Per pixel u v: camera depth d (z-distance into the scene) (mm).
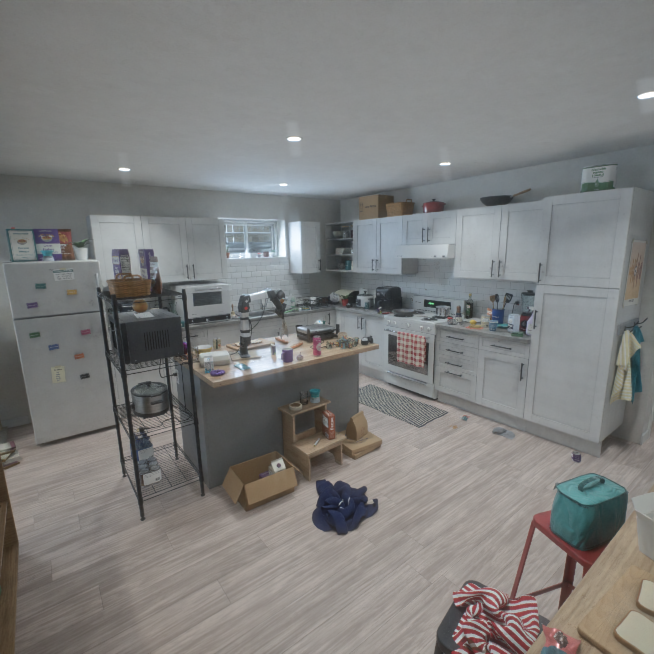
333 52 1493
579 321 3062
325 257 6023
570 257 3050
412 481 2873
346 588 1980
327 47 1455
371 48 1469
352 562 2144
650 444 3329
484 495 2695
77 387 3584
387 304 4942
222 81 1728
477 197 4213
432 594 1936
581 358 3087
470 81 1782
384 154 3141
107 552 2252
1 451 3196
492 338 3669
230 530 2409
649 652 752
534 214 3465
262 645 1703
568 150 3136
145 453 2851
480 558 2153
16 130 2345
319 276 6008
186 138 2584
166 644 1716
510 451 3263
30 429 3863
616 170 2967
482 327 3906
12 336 3823
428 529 2382
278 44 1427
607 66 1660
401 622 1795
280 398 3092
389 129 2480
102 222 3865
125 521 2509
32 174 3633
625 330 2965
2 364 3808
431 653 1655
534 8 1242
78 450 3430
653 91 1935
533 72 1703
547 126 2486
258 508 2609
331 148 2919
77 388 3585
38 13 1214
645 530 1009
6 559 2119
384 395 4544
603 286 2893
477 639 1024
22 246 3341
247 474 2846
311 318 5314
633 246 2840
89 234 3993
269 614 1848
